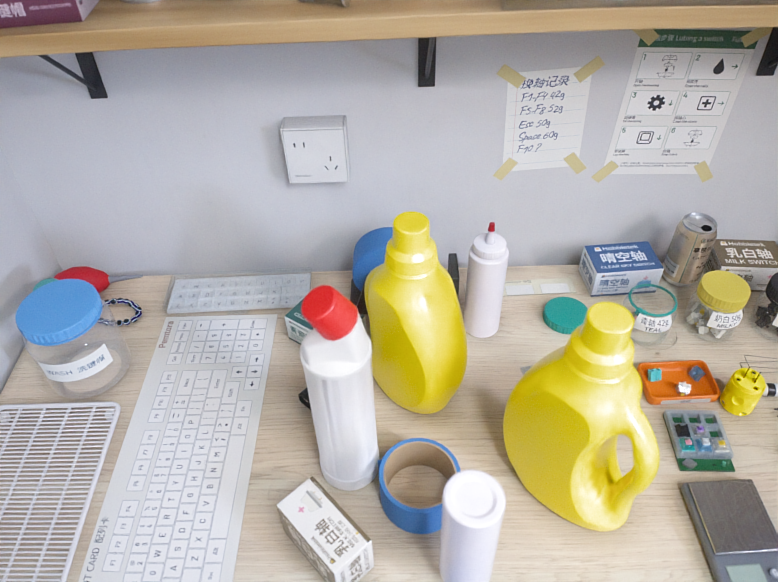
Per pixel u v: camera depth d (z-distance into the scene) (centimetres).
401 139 88.0
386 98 83.8
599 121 85.9
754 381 75.4
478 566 55.9
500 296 84.4
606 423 57.4
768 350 85.3
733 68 80.3
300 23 61.3
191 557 68.6
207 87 83.1
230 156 90.3
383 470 69.7
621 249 94.0
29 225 96.6
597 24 61.0
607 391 56.6
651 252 93.3
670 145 88.3
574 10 60.2
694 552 66.6
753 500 68.2
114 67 81.3
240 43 62.7
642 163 90.4
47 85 83.1
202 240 101.2
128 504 73.4
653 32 77.3
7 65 81.1
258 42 62.6
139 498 73.9
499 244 79.5
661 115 85.1
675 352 85.9
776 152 88.8
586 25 61.1
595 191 93.9
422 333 68.8
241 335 91.4
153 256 103.7
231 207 96.6
